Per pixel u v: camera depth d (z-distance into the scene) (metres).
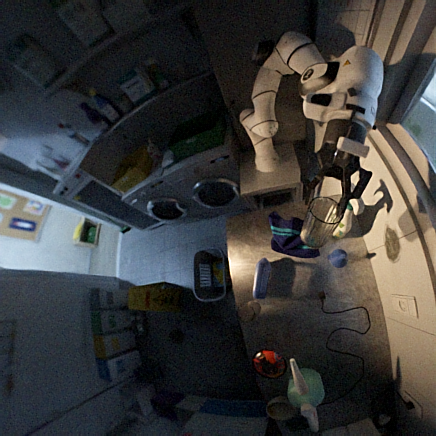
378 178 0.419
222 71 0.428
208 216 1.558
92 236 1.301
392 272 0.451
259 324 0.515
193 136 0.673
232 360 1.169
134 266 1.369
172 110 0.710
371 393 0.422
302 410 0.272
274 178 0.881
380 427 0.343
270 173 0.892
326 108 0.182
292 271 0.576
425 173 0.296
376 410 0.386
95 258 1.322
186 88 0.605
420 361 0.296
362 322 0.524
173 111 0.724
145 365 0.974
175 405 0.695
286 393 0.429
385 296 0.513
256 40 0.322
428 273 0.290
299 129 0.985
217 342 1.216
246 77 0.510
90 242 1.262
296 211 0.645
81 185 0.411
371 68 0.134
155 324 1.188
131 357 0.867
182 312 1.275
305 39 0.186
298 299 0.547
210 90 0.716
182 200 1.131
